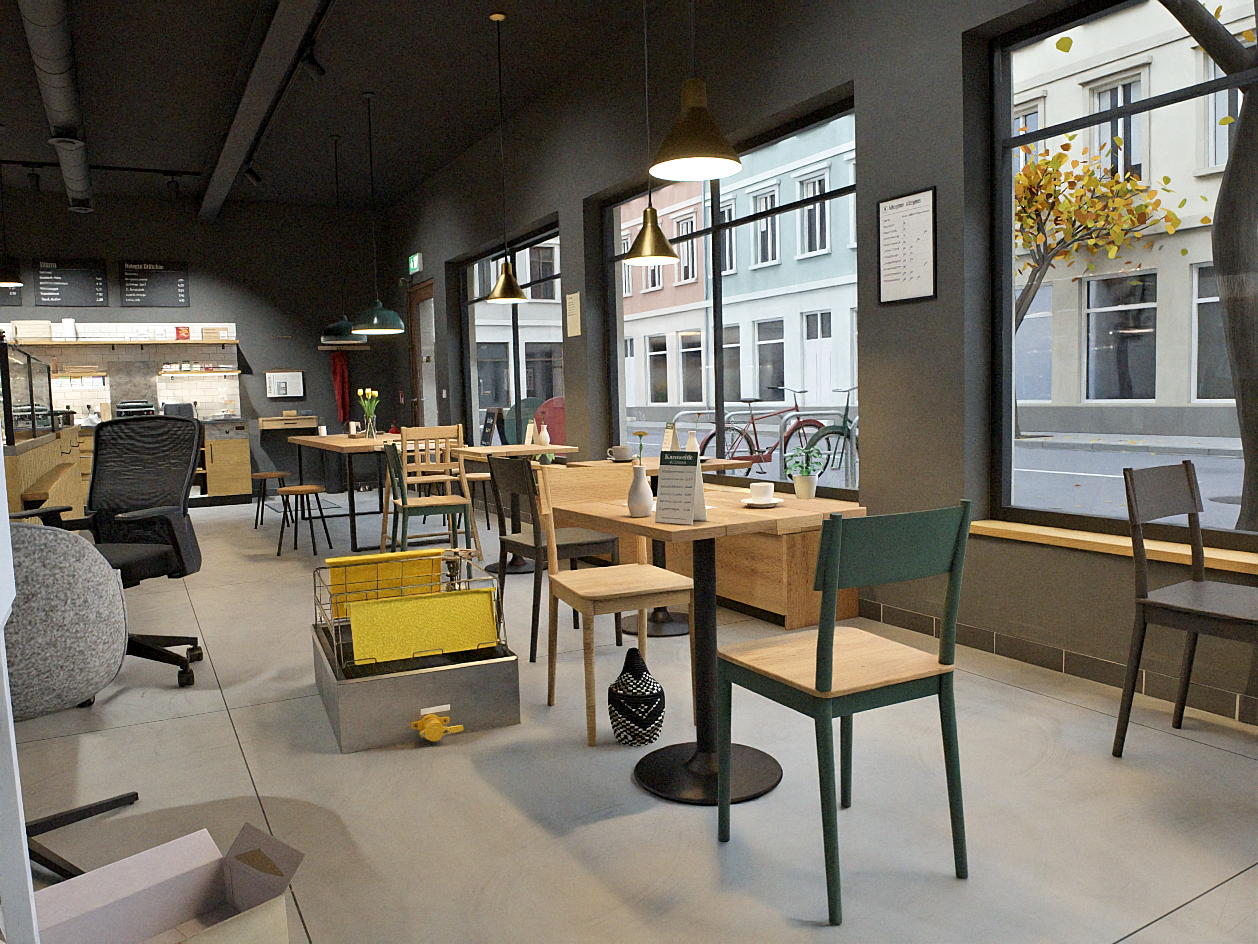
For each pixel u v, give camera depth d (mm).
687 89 2326
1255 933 1665
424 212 9504
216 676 3523
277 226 10257
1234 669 2731
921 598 3849
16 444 3594
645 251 3895
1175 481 2592
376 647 2813
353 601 3382
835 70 4073
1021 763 2503
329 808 2349
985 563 3544
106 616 1970
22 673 1831
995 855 2011
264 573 5669
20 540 1805
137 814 2322
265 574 5634
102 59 5720
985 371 3629
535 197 7023
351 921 1825
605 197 6303
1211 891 1817
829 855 1772
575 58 6085
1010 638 3462
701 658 2458
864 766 2526
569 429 6765
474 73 6307
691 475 2140
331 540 6964
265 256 10218
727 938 1739
